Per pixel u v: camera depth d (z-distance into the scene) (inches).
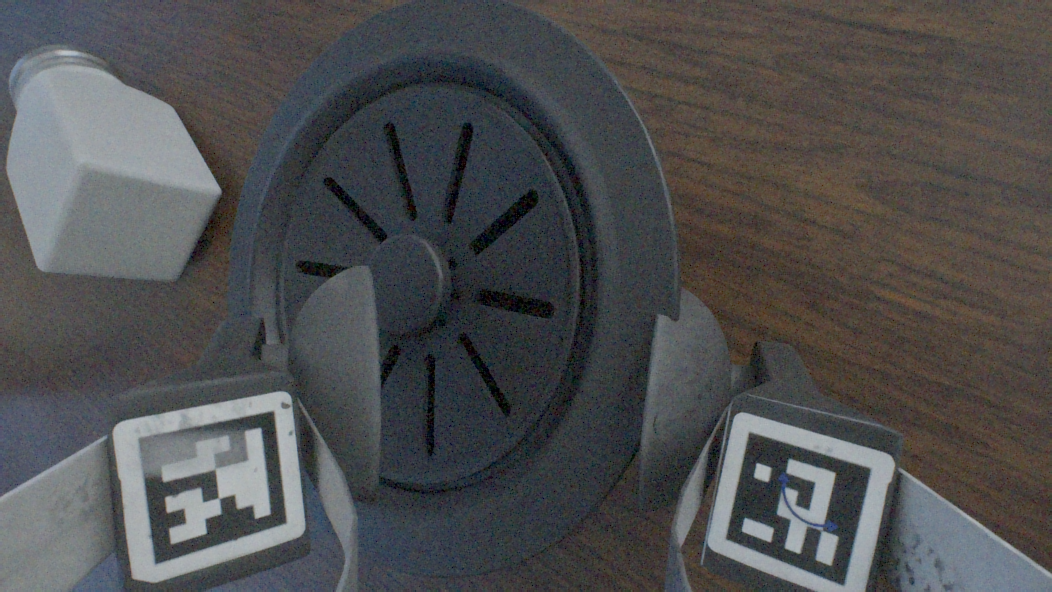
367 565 7.76
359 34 5.19
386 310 5.01
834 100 5.16
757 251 5.46
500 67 4.41
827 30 5.19
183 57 9.92
